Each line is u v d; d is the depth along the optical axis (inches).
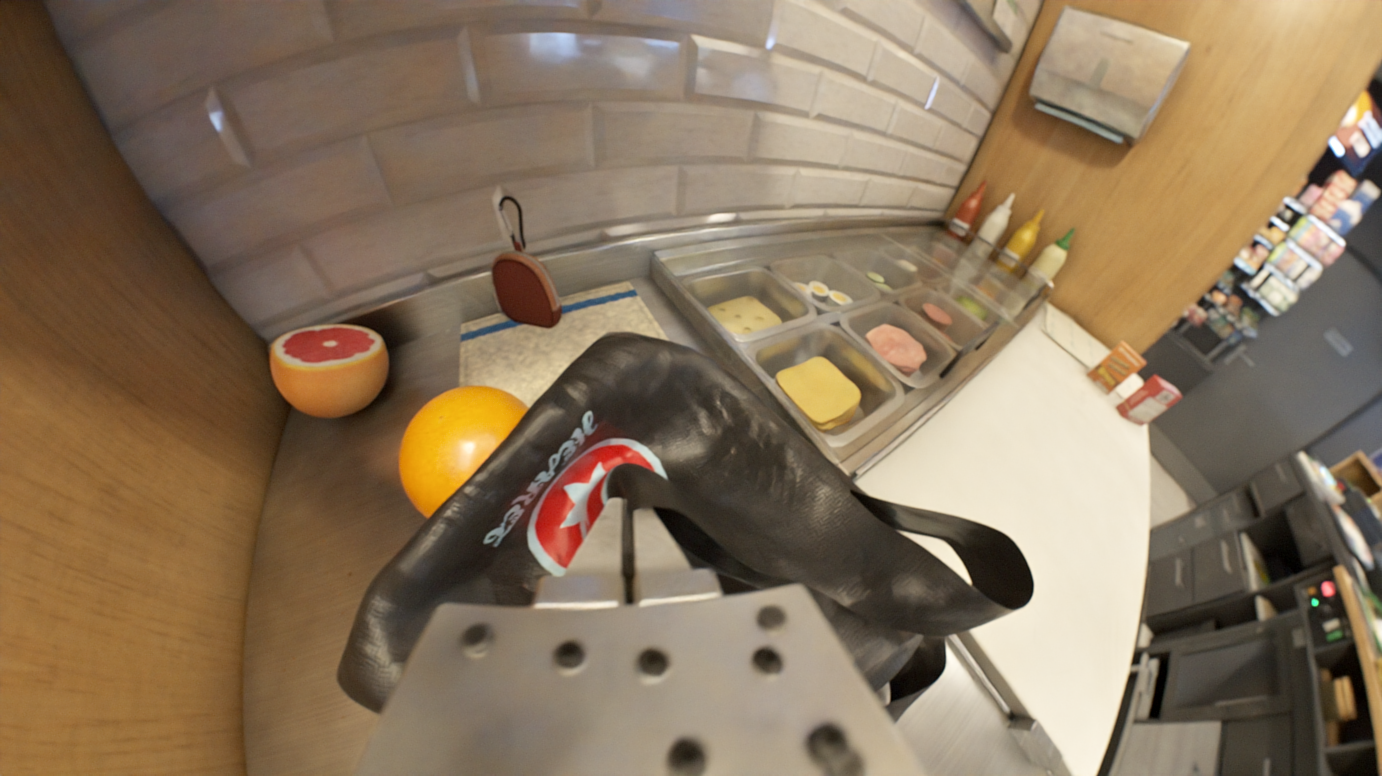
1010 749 4.80
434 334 13.15
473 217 11.31
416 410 10.36
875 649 5.04
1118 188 15.59
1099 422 12.95
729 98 12.83
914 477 9.78
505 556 6.77
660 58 10.27
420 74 6.87
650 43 9.66
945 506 9.11
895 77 15.24
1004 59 16.98
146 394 3.48
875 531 6.64
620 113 11.33
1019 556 5.28
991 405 12.64
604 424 8.26
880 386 14.71
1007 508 9.12
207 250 5.50
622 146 12.43
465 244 11.88
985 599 4.20
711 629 2.12
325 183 7.21
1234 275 31.50
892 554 5.83
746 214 18.82
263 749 2.90
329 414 8.23
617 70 9.97
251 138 4.82
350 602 5.97
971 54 15.75
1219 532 23.30
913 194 25.64
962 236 29.07
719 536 6.28
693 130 13.33
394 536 7.43
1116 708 4.35
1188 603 21.47
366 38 5.28
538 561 7.47
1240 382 34.72
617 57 9.59
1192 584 22.72
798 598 2.44
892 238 27.44
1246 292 29.76
